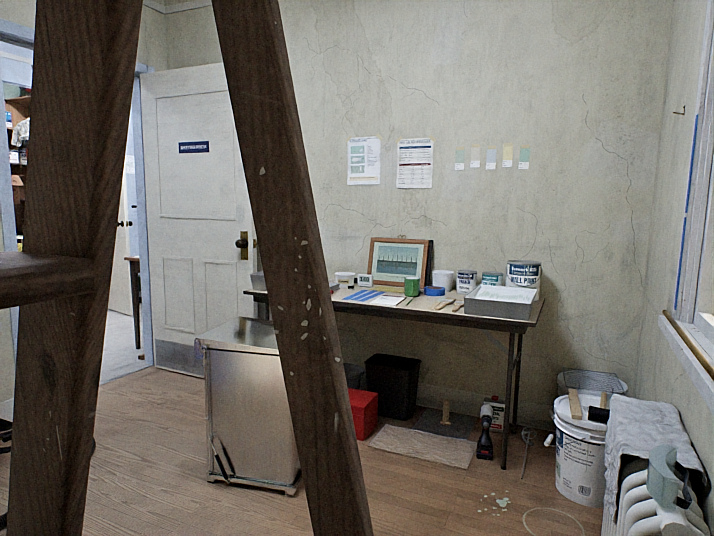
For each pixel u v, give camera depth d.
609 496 1.259
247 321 2.340
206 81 2.988
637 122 2.312
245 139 0.249
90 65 0.286
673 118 1.946
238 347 2.002
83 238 0.313
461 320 2.189
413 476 2.197
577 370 2.519
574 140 2.433
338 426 0.255
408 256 2.820
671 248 1.772
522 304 2.050
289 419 1.995
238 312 3.107
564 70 2.412
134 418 2.732
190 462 2.287
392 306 2.300
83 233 0.313
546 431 2.647
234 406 2.049
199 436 2.537
